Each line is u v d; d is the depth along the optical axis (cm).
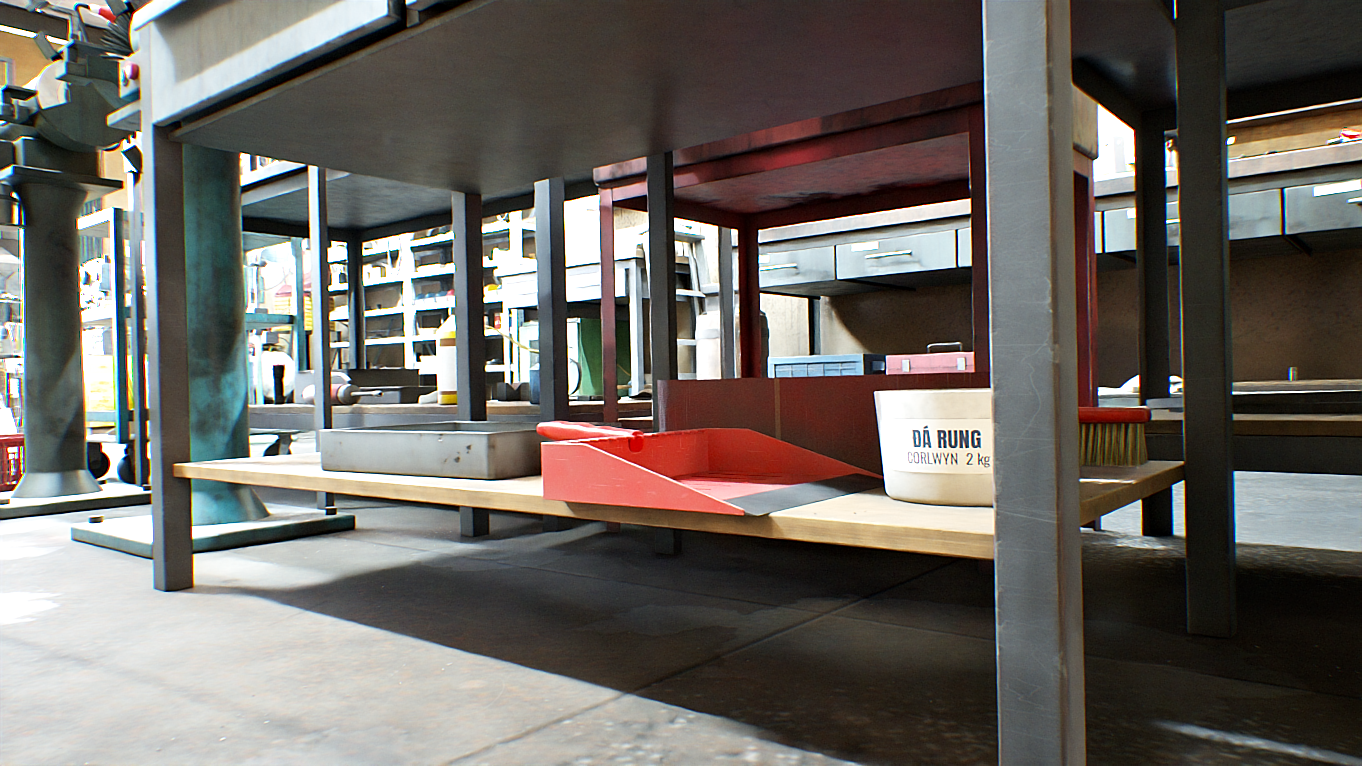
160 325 130.0
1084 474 89.0
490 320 574.8
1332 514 175.0
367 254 600.5
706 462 98.3
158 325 129.8
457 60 101.9
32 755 71.6
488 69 105.0
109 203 842.1
